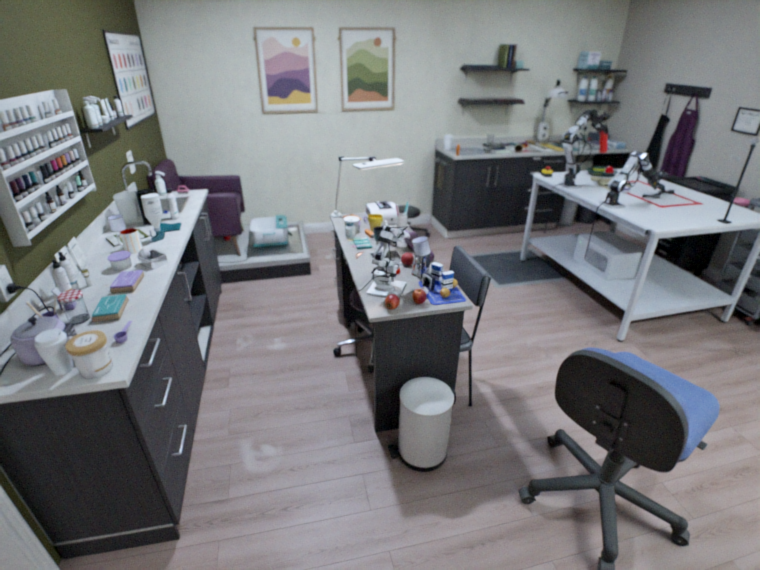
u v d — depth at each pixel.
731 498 1.927
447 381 2.243
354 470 2.097
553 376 2.700
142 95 3.500
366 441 2.255
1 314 1.516
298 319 3.280
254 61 3.907
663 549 1.732
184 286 2.307
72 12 2.324
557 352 2.916
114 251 2.220
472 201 4.468
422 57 4.212
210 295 3.011
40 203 1.846
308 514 1.892
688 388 1.652
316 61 4.023
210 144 4.162
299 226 4.506
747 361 2.808
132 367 1.410
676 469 2.077
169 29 3.640
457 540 1.787
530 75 4.530
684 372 2.720
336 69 4.094
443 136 4.643
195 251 2.721
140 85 3.468
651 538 1.775
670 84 4.037
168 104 3.915
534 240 4.049
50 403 1.336
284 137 4.287
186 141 4.100
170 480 1.707
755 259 2.949
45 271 1.820
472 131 4.687
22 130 1.655
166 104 3.911
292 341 3.033
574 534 1.801
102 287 1.878
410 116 4.463
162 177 3.462
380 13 3.946
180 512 1.779
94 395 1.358
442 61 4.271
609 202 2.974
